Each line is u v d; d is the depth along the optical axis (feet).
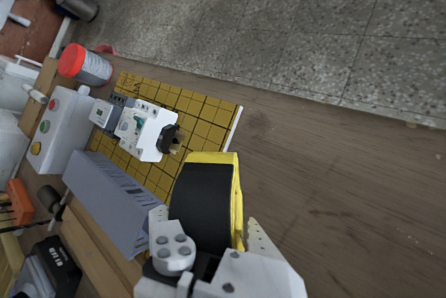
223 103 0.987
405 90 2.617
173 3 5.553
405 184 0.625
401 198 0.622
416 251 0.581
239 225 0.453
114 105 1.043
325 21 3.344
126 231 0.873
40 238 1.599
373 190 0.659
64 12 8.160
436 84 2.481
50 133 1.411
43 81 1.826
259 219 0.814
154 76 1.355
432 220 0.579
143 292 0.278
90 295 1.184
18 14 7.742
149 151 1.004
